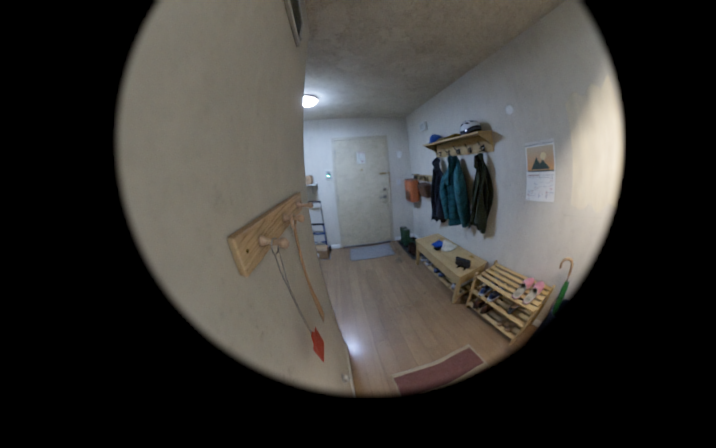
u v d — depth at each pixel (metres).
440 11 0.721
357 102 2.307
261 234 0.227
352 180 2.957
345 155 2.995
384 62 1.342
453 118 1.833
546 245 0.501
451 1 0.622
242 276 0.138
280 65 0.437
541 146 0.713
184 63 0.081
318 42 0.987
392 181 3.084
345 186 2.921
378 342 0.633
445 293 1.177
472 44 0.998
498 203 1.125
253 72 0.269
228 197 0.176
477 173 1.306
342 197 2.885
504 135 1.096
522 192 0.871
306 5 0.639
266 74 0.339
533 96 0.750
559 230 0.434
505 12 0.564
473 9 0.639
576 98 0.377
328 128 3.014
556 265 0.329
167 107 0.068
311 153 2.903
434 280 1.486
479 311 0.658
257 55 0.274
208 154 0.143
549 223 0.543
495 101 1.163
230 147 0.200
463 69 1.419
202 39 0.100
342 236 2.771
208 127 0.144
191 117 0.109
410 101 2.403
